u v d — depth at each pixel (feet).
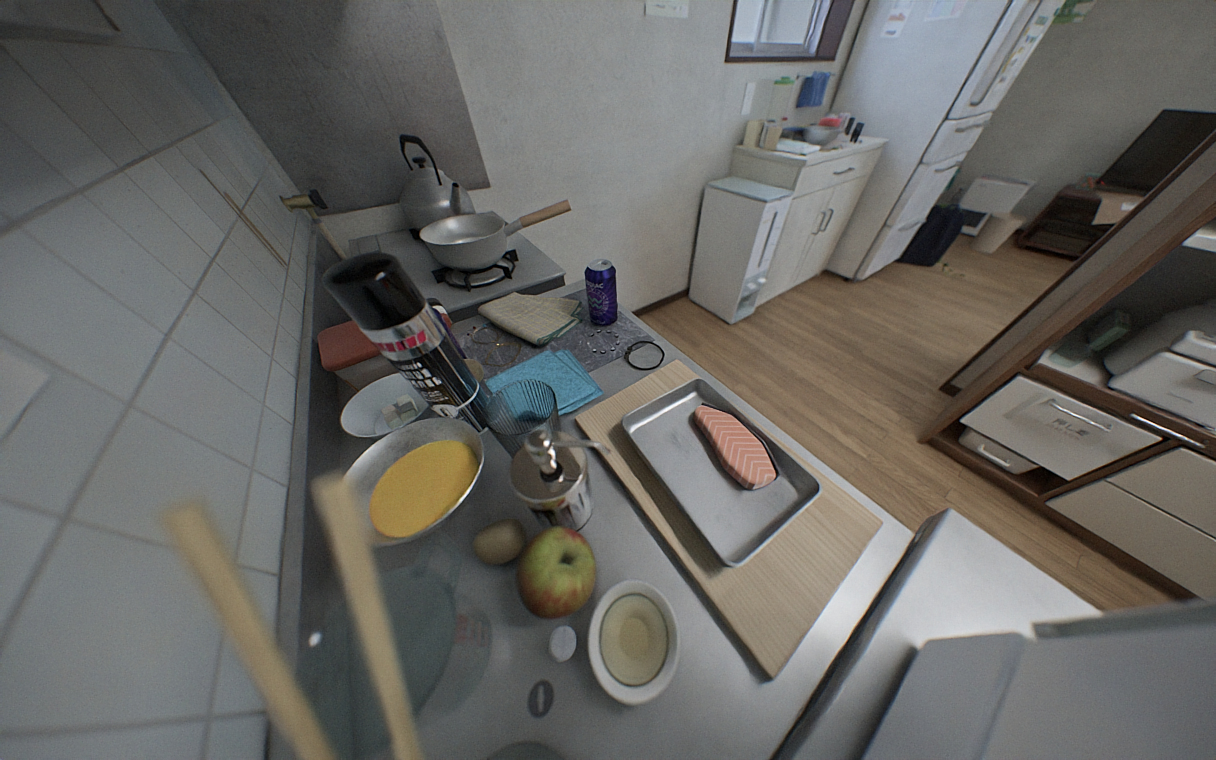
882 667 0.821
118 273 0.864
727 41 4.351
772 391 5.070
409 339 0.993
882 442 4.364
